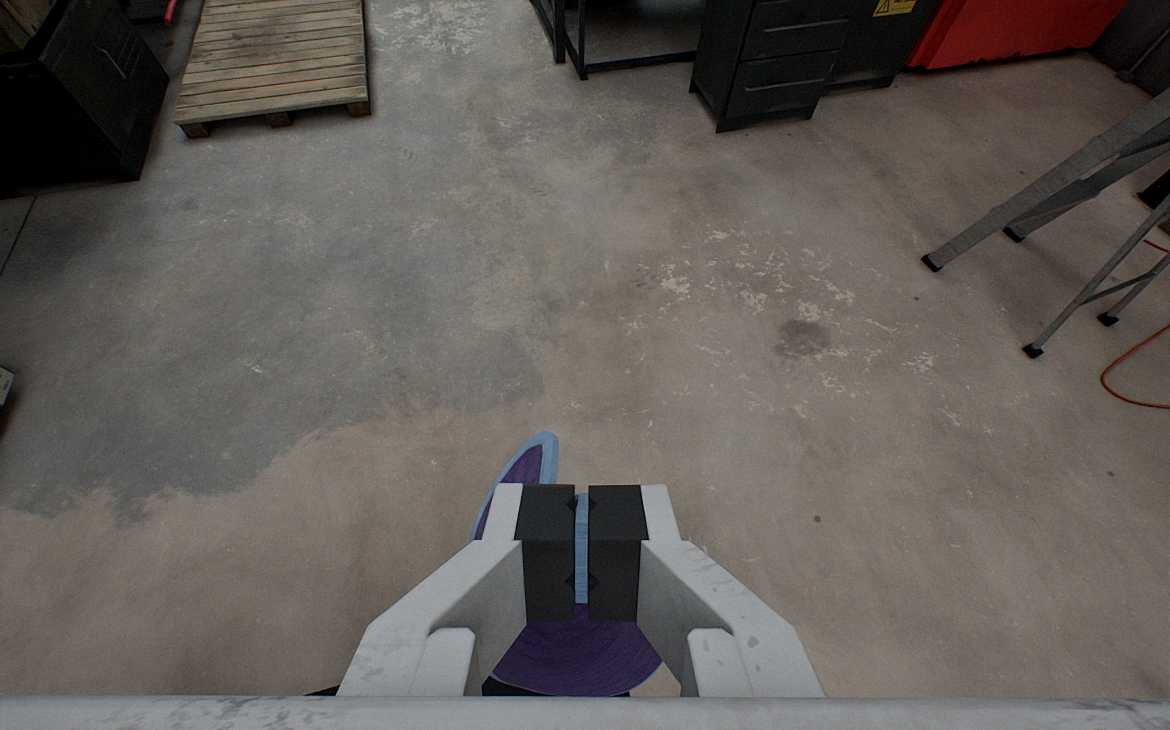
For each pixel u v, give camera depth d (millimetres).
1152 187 2078
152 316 1758
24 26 1692
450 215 2039
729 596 67
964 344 1729
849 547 1372
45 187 2062
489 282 1855
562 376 1647
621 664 235
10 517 1392
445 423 1554
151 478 1454
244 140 2282
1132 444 1540
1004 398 1620
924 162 2246
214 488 1441
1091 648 1250
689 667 59
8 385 1546
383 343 1708
